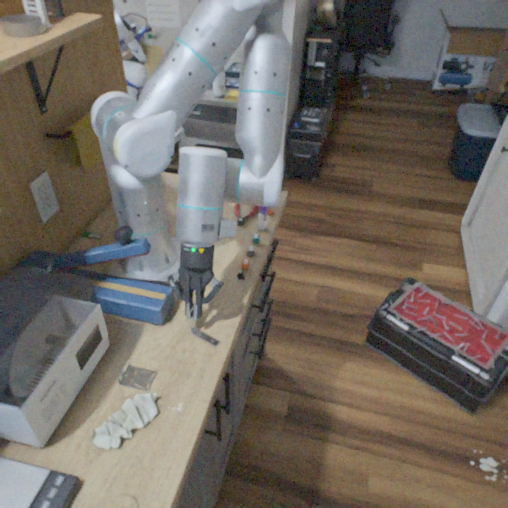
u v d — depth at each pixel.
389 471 1.706
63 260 1.023
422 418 1.875
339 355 2.109
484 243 2.439
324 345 2.152
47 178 1.124
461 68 4.495
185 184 0.901
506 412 1.908
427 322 1.971
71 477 0.765
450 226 2.916
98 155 1.221
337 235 2.824
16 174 1.027
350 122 4.140
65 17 0.957
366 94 4.562
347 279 2.512
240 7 0.839
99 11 1.225
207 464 1.210
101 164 1.361
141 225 1.076
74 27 0.907
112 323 1.053
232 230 0.949
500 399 1.954
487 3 4.473
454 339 1.905
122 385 0.924
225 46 0.869
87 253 0.992
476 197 2.661
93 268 1.199
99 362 0.969
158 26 2.861
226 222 0.938
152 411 0.871
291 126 3.147
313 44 3.169
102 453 0.818
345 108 4.388
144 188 1.017
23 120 1.019
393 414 1.884
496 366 1.789
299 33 2.930
